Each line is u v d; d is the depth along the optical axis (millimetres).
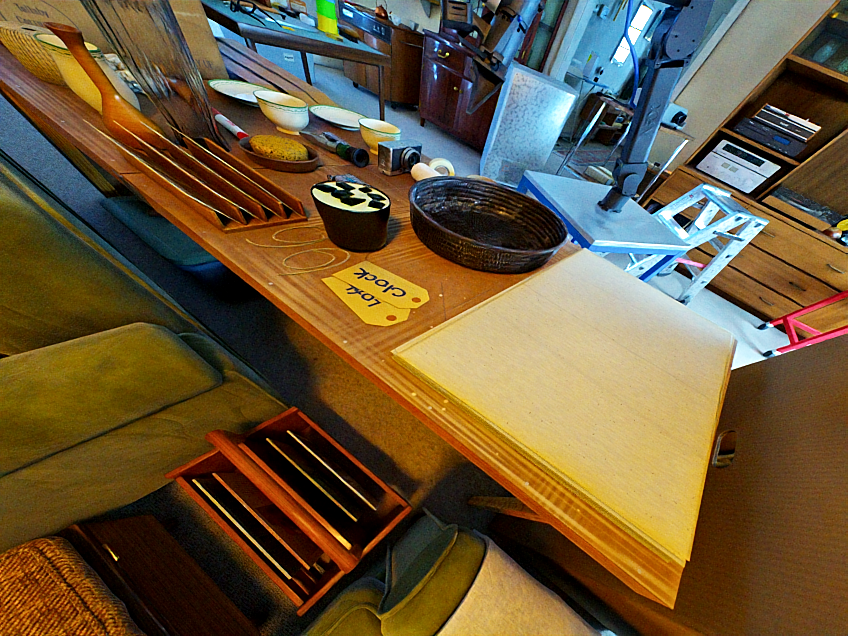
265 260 349
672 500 282
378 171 584
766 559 267
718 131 1819
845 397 354
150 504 648
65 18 467
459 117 2588
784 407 411
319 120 658
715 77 1866
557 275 492
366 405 935
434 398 298
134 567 447
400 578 338
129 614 400
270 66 749
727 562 289
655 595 243
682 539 260
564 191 769
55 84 447
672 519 269
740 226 1952
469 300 413
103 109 372
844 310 1933
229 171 390
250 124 552
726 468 390
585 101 4258
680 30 449
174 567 503
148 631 396
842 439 313
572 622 306
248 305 1040
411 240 465
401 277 402
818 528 259
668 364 423
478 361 321
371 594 390
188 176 357
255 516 501
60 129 408
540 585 331
